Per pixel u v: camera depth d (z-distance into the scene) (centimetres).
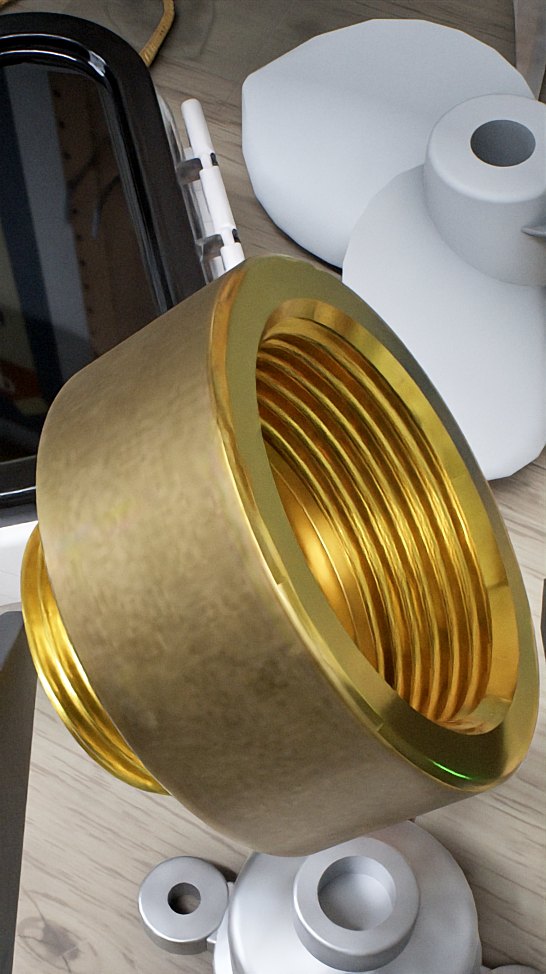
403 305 37.5
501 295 39.0
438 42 40.7
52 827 35.6
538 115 37.8
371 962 29.1
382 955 28.9
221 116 45.9
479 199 36.9
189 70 46.9
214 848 35.1
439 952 29.9
